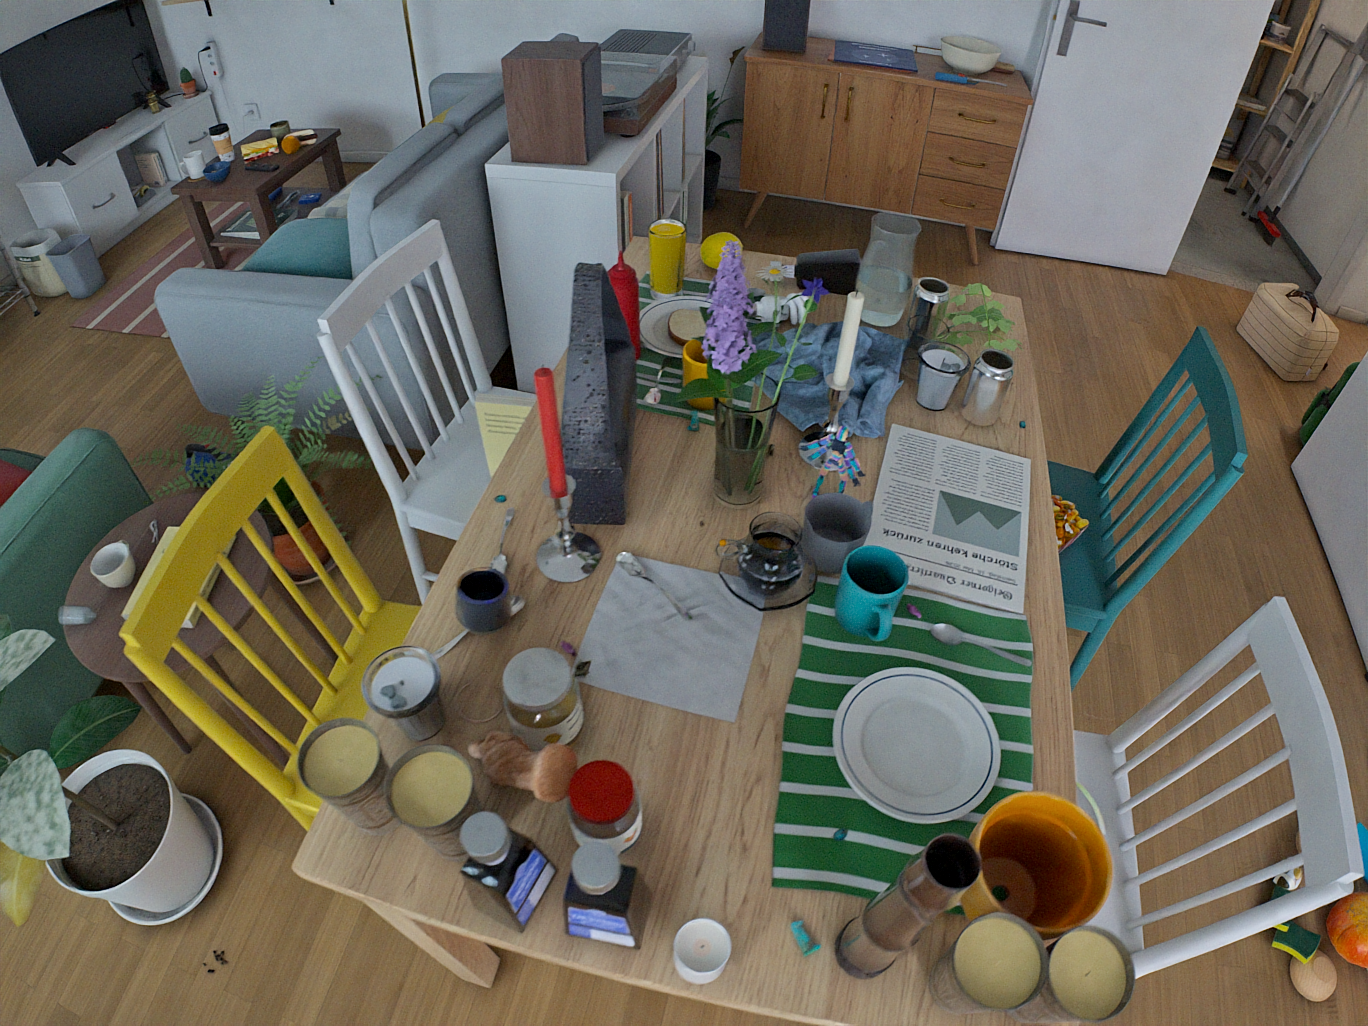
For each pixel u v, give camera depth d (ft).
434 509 4.969
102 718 3.697
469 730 2.904
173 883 4.230
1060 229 10.194
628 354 3.856
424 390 5.086
